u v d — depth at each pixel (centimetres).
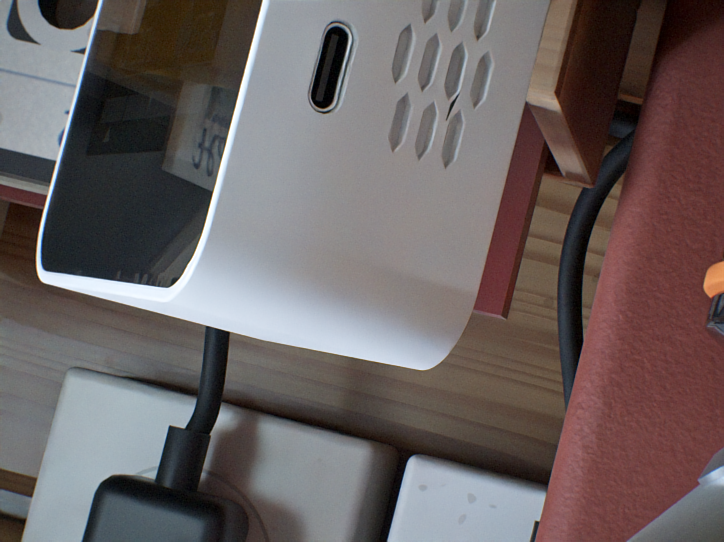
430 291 20.9
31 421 56.4
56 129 32.8
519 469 53.1
